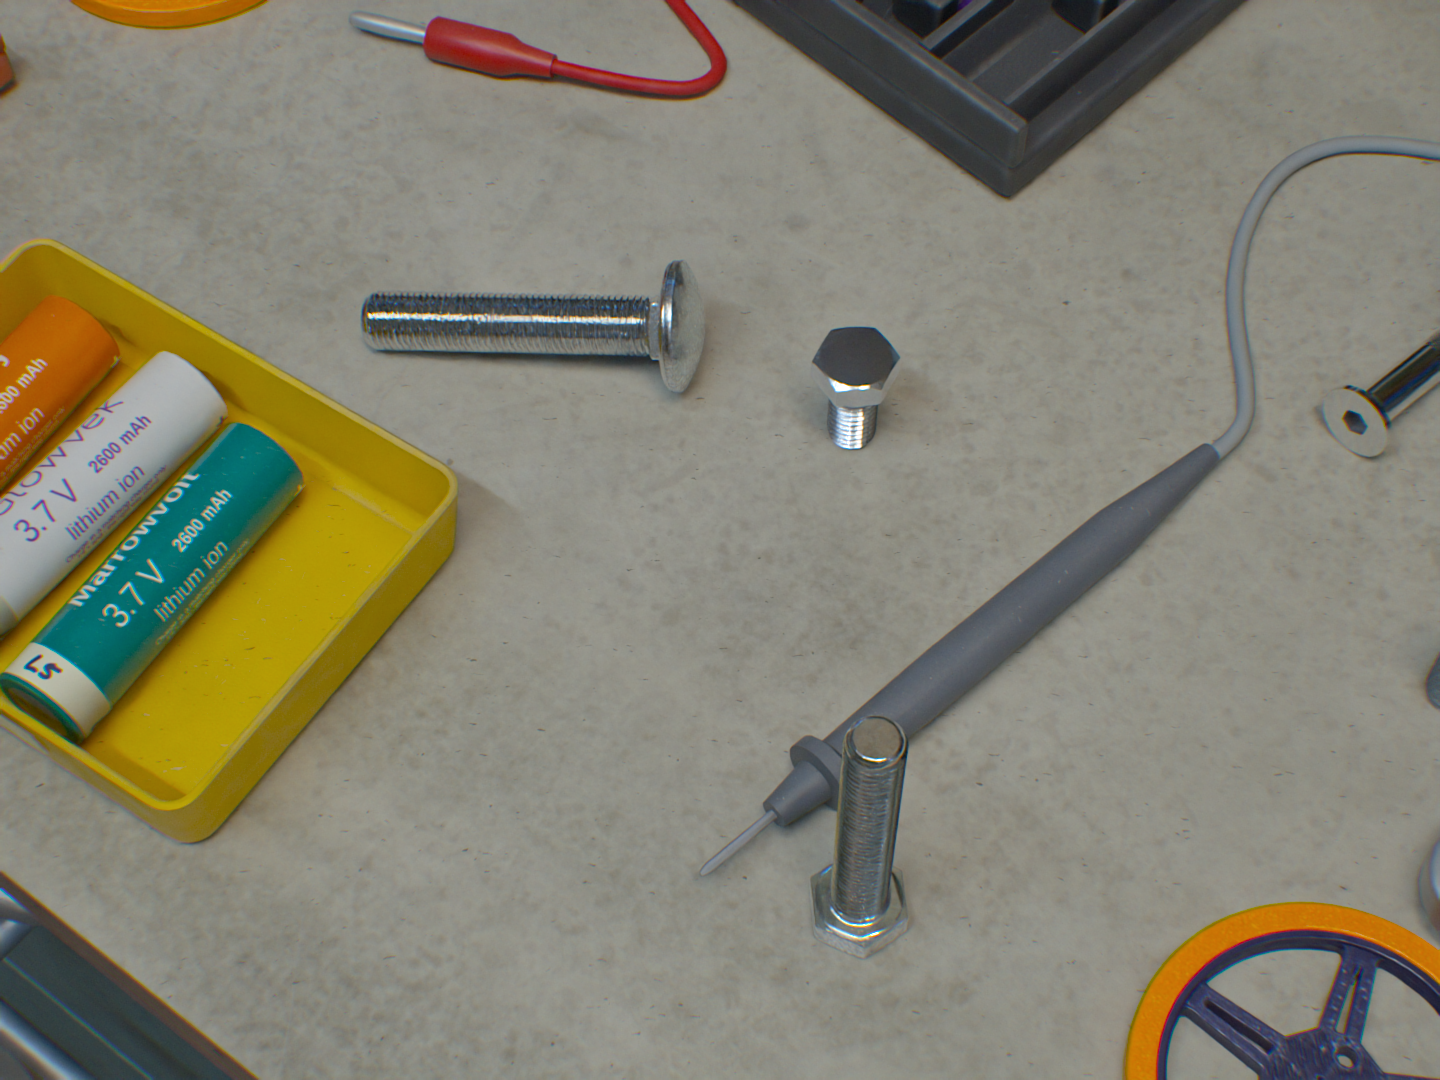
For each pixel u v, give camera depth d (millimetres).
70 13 528
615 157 507
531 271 492
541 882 422
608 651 446
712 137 510
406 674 444
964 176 504
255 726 414
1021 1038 407
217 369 464
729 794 431
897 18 510
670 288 457
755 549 457
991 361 480
